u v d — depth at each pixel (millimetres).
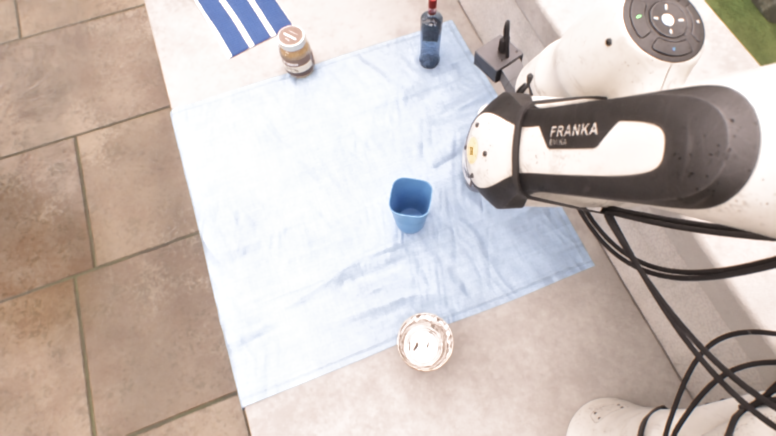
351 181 848
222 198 842
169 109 2004
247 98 923
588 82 414
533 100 390
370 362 731
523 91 504
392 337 744
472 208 823
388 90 922
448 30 974
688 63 366
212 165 868
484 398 708
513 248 794
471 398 708
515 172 358
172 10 1014
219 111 913
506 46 559
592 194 294
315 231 814
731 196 226
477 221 812
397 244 798
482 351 733
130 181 1879
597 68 397
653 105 252
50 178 1892
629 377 714
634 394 705
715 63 622
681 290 642
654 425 499
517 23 808
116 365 1614
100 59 2112
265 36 976
